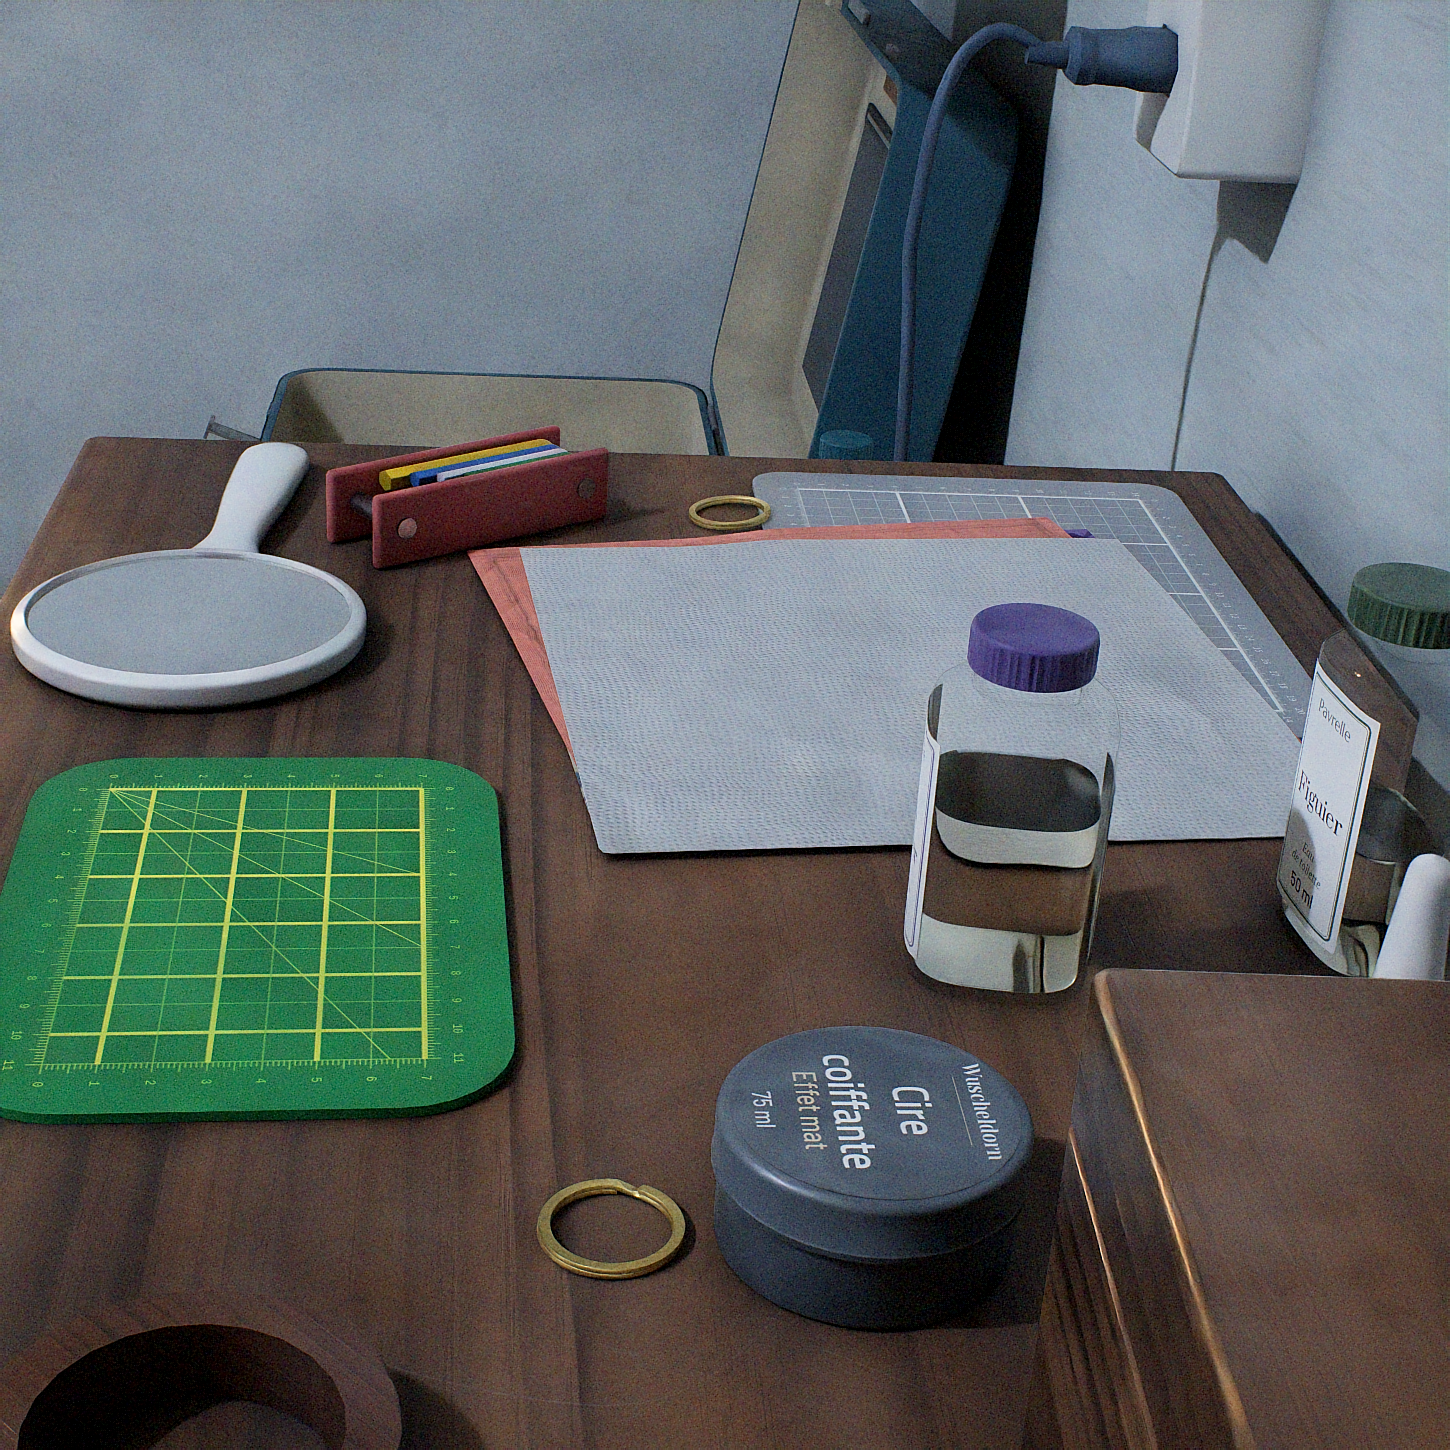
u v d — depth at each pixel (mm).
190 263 2022
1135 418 1214
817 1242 469
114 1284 476
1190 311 1118
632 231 2039
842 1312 475
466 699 740
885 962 610
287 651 740
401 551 834
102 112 1960
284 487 876
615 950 607
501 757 704
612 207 2029
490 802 671
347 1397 425
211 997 570
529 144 1999
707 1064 562
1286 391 977
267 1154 519
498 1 1946
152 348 2052
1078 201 1346
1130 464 1222
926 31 1666
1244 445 1032
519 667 765
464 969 589
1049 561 866
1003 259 1550
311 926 603
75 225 2000
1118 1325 367
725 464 960
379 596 811
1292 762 725
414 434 2018
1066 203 1376
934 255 1432
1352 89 906
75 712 714
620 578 831
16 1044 547
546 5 1950
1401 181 854
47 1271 478
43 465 2091
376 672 754
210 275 2027
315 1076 542
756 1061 506
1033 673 562
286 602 776
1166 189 1164
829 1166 473
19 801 661
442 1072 547
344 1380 429
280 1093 535
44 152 1971
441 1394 453
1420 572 595
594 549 855
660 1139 533
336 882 624
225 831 646
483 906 618
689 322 2079
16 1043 547
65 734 701
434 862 638
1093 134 1314
